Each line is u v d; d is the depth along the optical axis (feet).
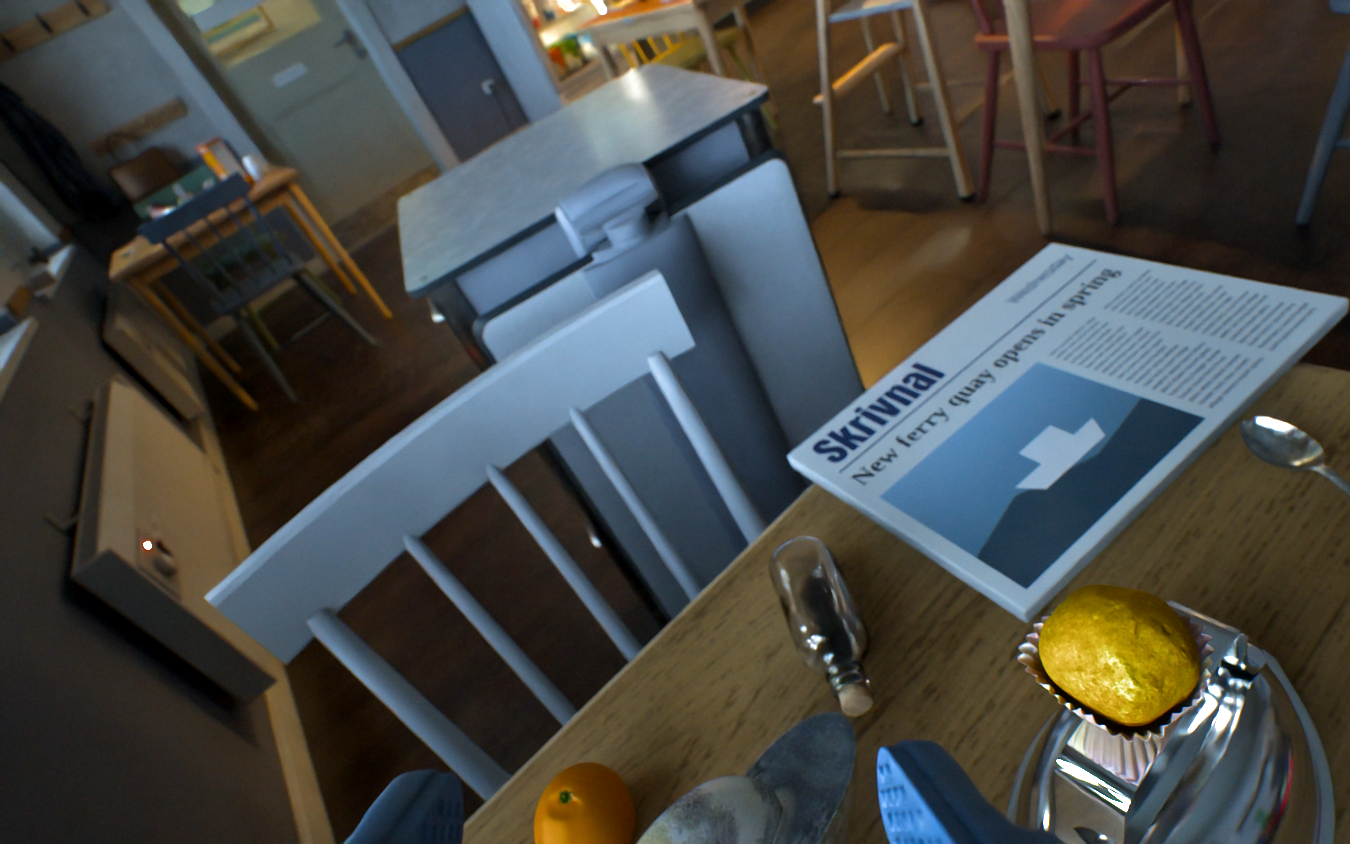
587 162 2.791
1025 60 5.477
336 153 15.435
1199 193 5.970
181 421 9.626
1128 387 1.496
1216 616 1.141
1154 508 1.317
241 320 9.981
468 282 2.544
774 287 2.594
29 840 2.619
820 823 0.926
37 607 3.711
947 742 1.158
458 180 3.440
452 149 16.459
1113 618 0.764
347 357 11.038
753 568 1.576
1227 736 0.891
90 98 12.793
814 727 1.033
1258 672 0.960
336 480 8.174
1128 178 6.519
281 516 8.051
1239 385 1.396
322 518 1.774
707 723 1.346
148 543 4.524
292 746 5.039
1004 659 1.220
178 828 3.395
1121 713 0.755
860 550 1.501
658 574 2.998
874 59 8.366
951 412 1.639
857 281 7.001
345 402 9.755
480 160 3.580
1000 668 1.212
